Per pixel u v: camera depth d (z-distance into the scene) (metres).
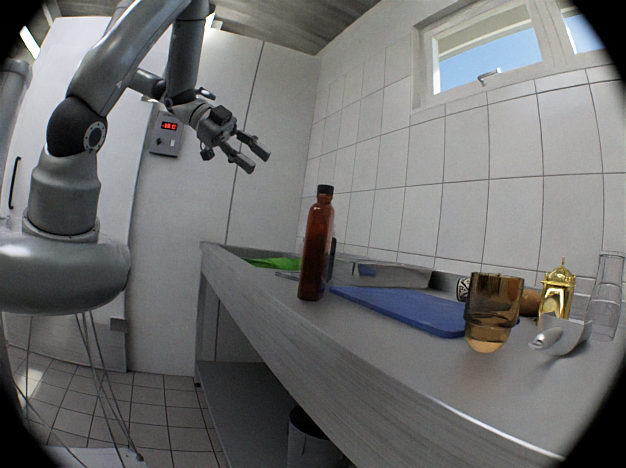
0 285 0.239
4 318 1.234
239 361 1.972
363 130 1.534
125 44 0.343
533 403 0.180
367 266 0.840
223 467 1.011
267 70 1.982
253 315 0.741
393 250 1.229
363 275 0.839
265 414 1.250
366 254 1.390
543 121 0.658
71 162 0.338
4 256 0.247
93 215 0.409
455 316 0.499
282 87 2.032
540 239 0.662
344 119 1.725
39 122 1.292
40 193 0.319
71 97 0.327
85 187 0.368
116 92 0.366
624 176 0.419
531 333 0.416
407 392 0.242
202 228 1.860
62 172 0.332
